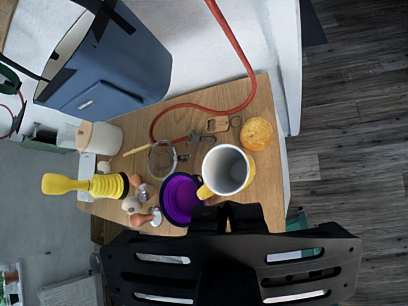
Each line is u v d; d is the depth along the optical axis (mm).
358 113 902
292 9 235
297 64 375
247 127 359
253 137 347
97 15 151
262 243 73
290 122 801
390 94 818
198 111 472
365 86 906
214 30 304
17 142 1176
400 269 575
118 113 315
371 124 851
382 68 865
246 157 272
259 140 343
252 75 327
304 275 83
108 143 550
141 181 483
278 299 253
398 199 687
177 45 339
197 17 273
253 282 62
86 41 147
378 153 799
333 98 996
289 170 1033
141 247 78
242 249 74
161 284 77
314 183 943
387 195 724
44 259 1155
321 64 1076
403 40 809
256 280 64
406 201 661
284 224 309
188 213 408
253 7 252
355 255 67
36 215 1213
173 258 1246
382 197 735
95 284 1509
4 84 351
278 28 276
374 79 883
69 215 1508
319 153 970
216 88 462
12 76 263
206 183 293
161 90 264
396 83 807
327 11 1124
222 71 436
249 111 403
